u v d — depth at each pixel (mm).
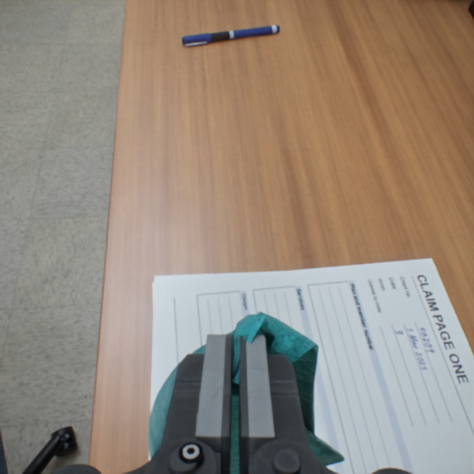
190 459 73
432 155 510
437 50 627
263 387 94
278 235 436
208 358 103
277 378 103
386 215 457
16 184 1388
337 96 559
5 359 1086
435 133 531
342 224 448
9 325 1134
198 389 99
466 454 332
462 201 473
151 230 432
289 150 502
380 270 418
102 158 1467
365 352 372
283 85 565
